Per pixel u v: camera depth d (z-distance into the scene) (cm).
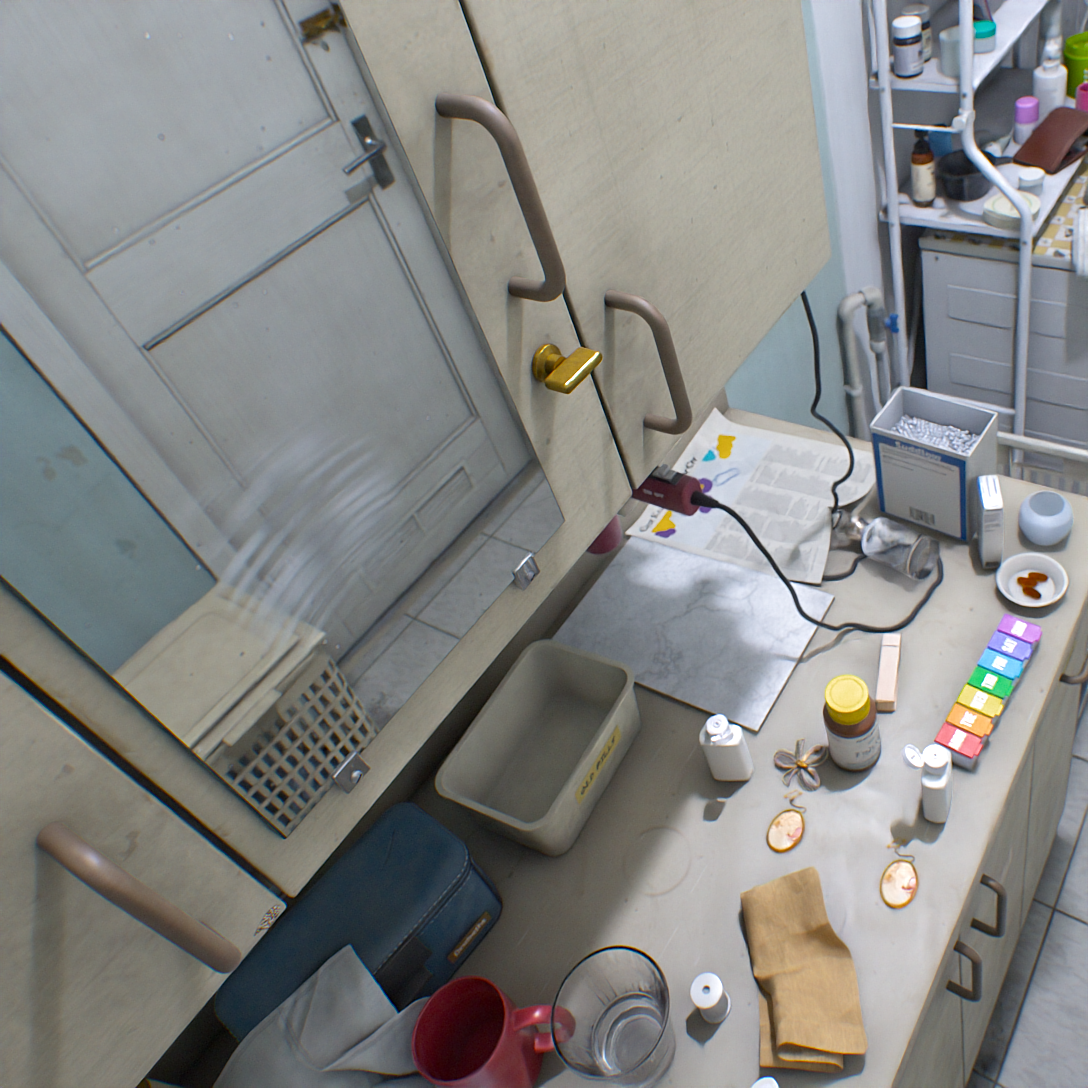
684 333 64.1
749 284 70.0
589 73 50.3
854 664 108.5
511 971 90.2
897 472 117.2
